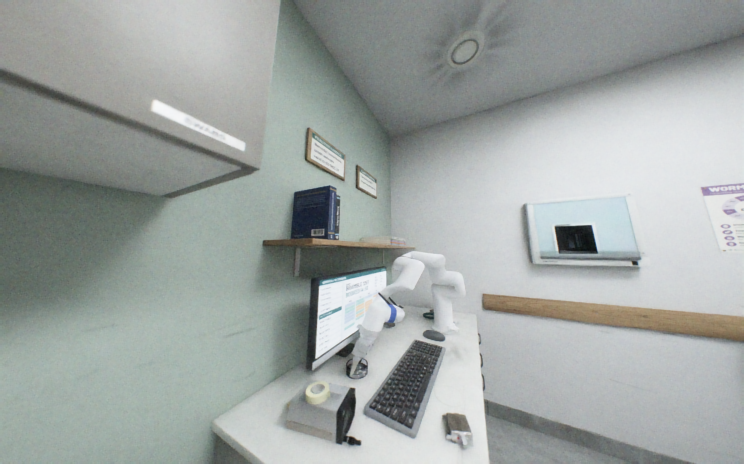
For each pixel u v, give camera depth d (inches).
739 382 31.27
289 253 27.45
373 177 53.24
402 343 33.36
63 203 12.35
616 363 37.46
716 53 37.84
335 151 38.18
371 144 55.17
